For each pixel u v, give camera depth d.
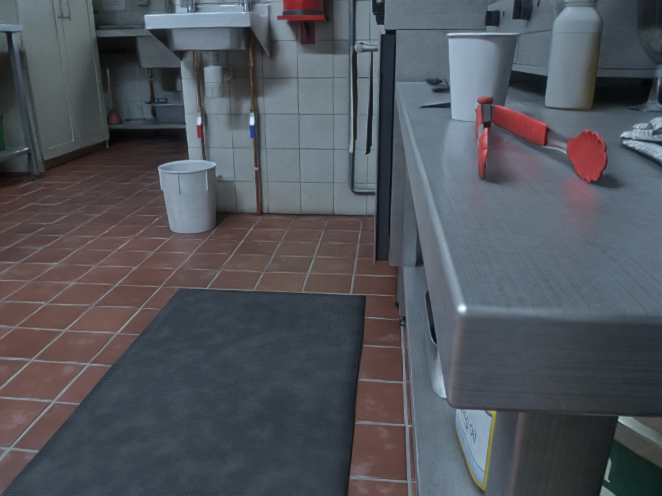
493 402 0.177
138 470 0.974
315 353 1.356
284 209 2.520
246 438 1.058
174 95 4.779
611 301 0.169
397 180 1.428
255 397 1.185
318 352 1.361
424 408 0.867
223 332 1.459
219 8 2.227
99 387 1.219
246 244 2.137
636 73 0.751
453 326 0.172
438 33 1.291
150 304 1.635
